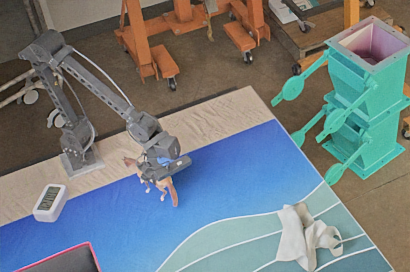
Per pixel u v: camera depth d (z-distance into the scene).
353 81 3.189
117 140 2.574
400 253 3.237
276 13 4.381
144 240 2.244
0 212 2.315
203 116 2.681
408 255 3.230
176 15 4.222
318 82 4.130
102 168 2.470
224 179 2.444
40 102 3.943
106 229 2.272
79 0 4.212
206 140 2.585
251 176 2.458
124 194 2.383
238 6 4.353
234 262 2.189
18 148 3.675
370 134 3.443
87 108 3.915
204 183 2.428
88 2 4.253
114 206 2.344
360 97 3.096
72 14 4.246
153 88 4.055
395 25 4.415
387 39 3.327
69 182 2.418
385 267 2.189
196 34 4.451
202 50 4.330
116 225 2.285
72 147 2.366
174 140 2.184
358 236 2.275
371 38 3.418
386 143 3.626
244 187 2.419
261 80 4.131
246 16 4.230
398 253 3.237
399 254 3.232
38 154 3.646
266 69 4.208
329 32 4.281
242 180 2.443
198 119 2.668
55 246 2.218
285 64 4.248
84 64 4.202
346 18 4.120
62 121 3.769
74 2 4.202
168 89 4.051
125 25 4.495
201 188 2.411
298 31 4.281
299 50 4.160
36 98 3.931
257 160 2.515
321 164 3.641
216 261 2.191
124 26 4.496
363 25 3.336
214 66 4.217
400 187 3.536
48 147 3.685
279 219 2.319
